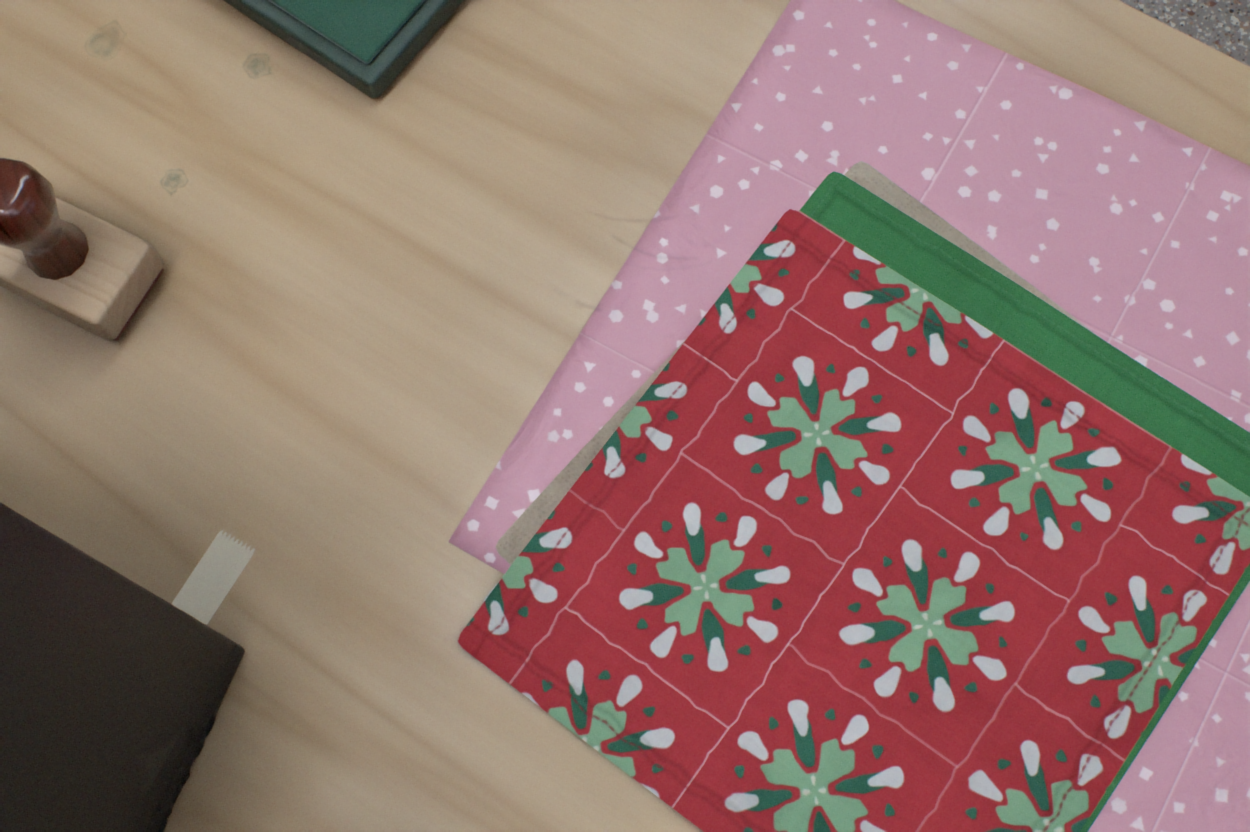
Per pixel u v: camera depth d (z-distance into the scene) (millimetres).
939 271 493
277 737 456
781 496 470
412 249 506
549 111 521
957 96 518
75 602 335
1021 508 466
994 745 444
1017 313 487
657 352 491
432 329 497
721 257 501
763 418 478
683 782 445
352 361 494
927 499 467
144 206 514
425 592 469
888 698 449
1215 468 469
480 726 455
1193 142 509
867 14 529
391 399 489
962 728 446
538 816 446
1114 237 499
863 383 481
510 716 455
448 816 447
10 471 485
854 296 491
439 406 488
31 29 538
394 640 464
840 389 480
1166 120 513
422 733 455
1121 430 473
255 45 533
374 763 452
